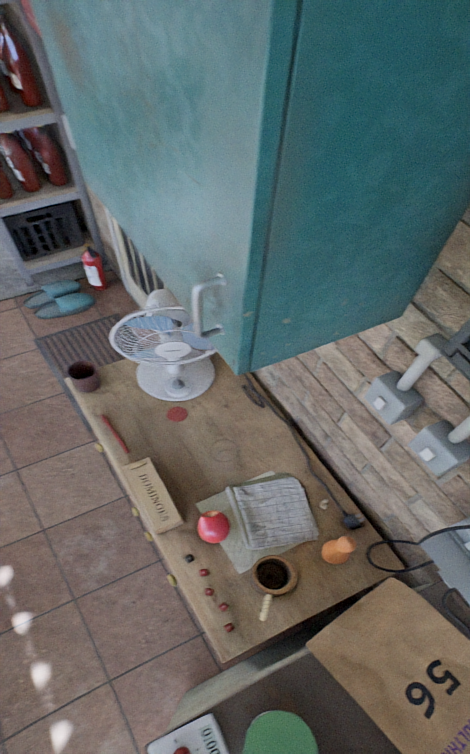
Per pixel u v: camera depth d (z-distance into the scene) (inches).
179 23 15.92
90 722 65.10
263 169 16.20
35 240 97.71
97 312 100.79
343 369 41.31
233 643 44.43
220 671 68.34
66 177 89.98
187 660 68.85
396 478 42.85
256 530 48.87
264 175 16.43
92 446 85.06
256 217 17.95
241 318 23.50
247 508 49.84
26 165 84.39
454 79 16.50
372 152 17.67
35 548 75.97
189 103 17.78
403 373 34.37
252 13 12.82
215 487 51.89
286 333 26.61
